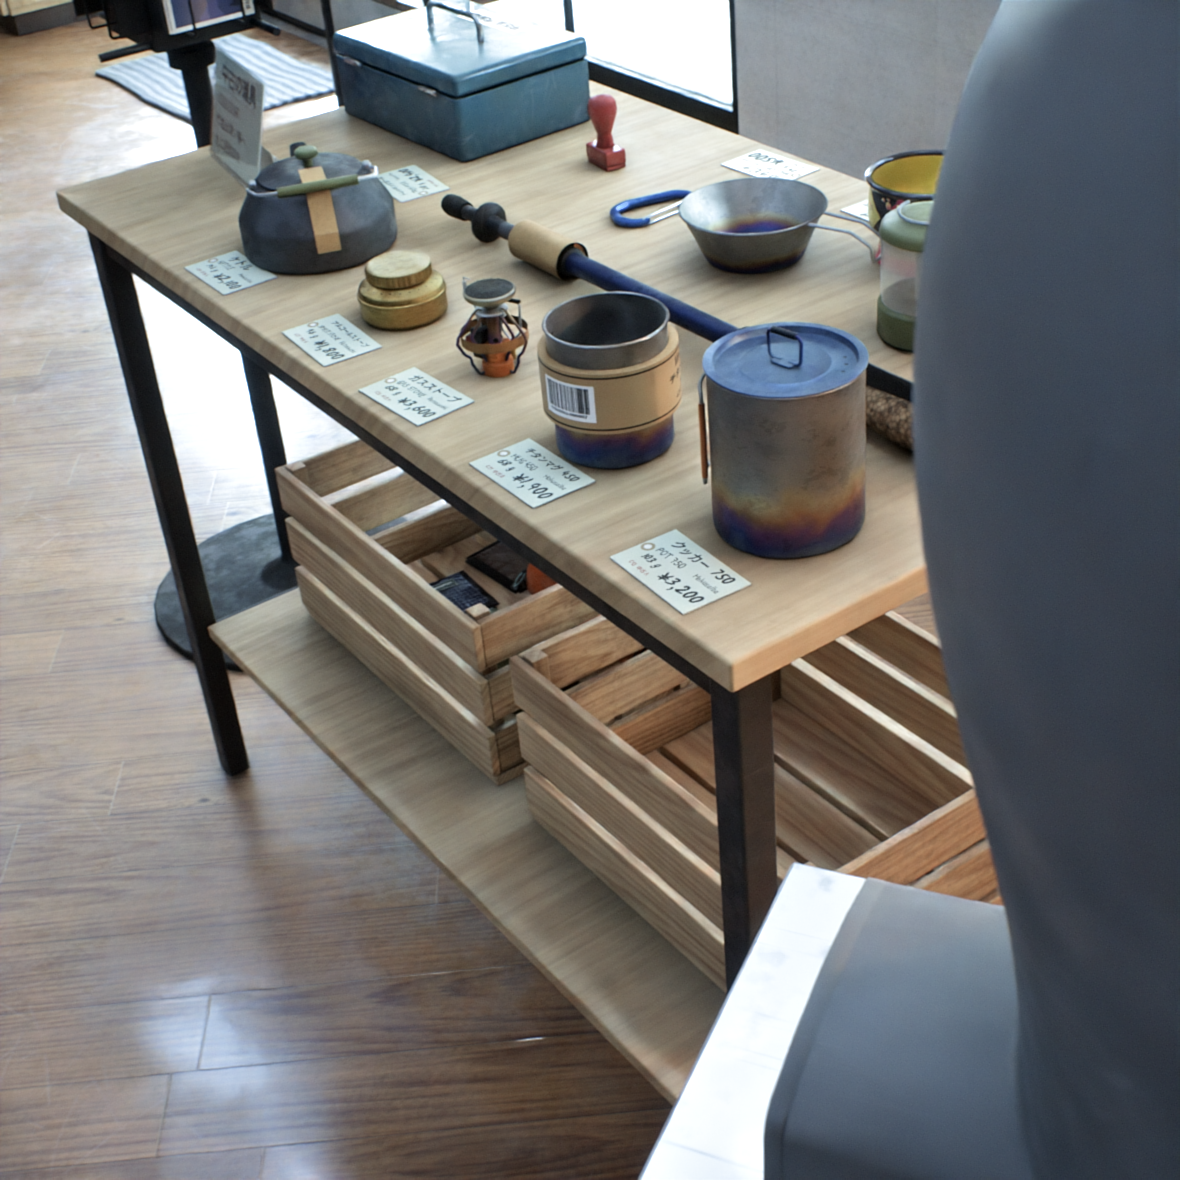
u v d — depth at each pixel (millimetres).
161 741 2192
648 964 1519
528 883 1614
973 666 281
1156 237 219
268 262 1522
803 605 1051
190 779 2125
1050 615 251
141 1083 1738
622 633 1640
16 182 3917
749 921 1152
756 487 1069
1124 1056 305
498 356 1325
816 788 1679
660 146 1709
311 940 1883
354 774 1765
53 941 1914
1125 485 230
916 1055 414
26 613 2459
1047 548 246
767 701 1068
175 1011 1814
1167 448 223
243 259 1557
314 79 4333
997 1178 389
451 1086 1703
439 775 1752
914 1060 413
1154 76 222
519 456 1225
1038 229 237
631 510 1157
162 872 1992
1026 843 294
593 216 1577
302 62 4482
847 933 448
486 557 2044
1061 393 235
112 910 1947
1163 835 255
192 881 1975
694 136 1725
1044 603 251
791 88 3105
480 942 1860
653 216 1566
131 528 2628
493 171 1690
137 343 1818
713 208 1500
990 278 247
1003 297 244
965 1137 397
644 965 1518
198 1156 1659
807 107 3089
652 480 1186
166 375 3048
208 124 2083
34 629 2424
